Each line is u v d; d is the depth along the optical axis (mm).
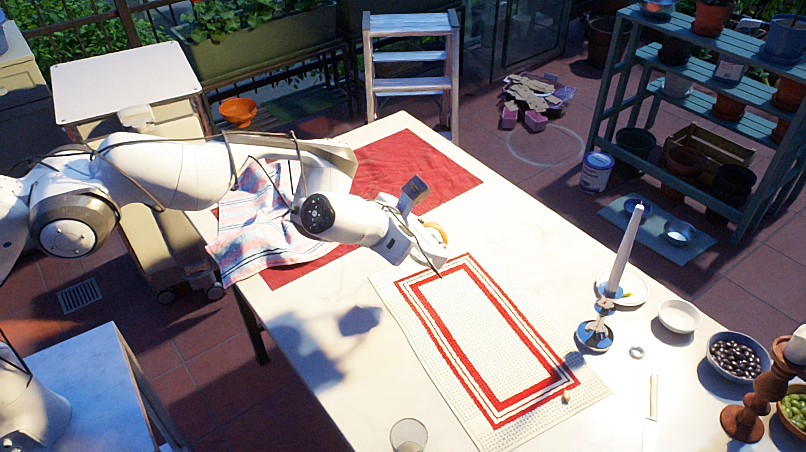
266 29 2724
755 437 1012
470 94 3515
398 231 990
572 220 2616
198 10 2492
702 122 3235
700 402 1076
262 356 2024
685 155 2681
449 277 1324
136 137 832
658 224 2578
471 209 1512
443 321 1227
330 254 1389
